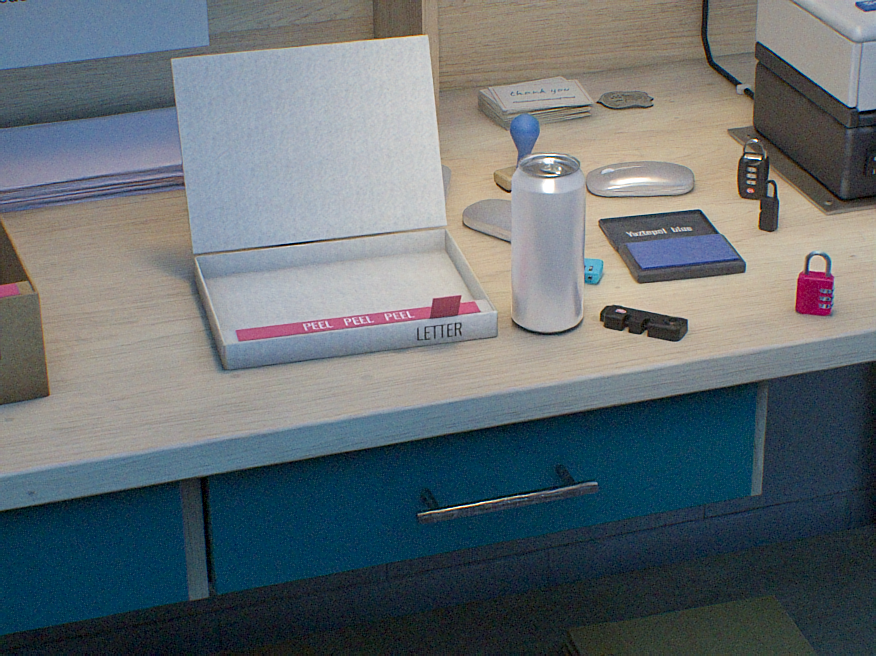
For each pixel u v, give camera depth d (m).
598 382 1.881
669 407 1.954
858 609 2.776
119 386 1.868
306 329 1.907
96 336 1.954
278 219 2.058
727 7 2.571
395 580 2.804
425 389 1.857
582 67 2.546
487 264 2.081
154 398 1.848
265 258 2.061
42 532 1.808
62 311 2.000
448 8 2.459
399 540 1.925
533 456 1.930
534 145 2.351
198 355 1.919
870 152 2.169
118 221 2.182
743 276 2.050
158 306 2.007
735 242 2.119
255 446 1.801
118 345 1.938
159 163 2.242
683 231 2.139
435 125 2.085
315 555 1.904
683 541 2.925
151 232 2.157
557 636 2.731
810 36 2.203
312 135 2.060
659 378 1.899
